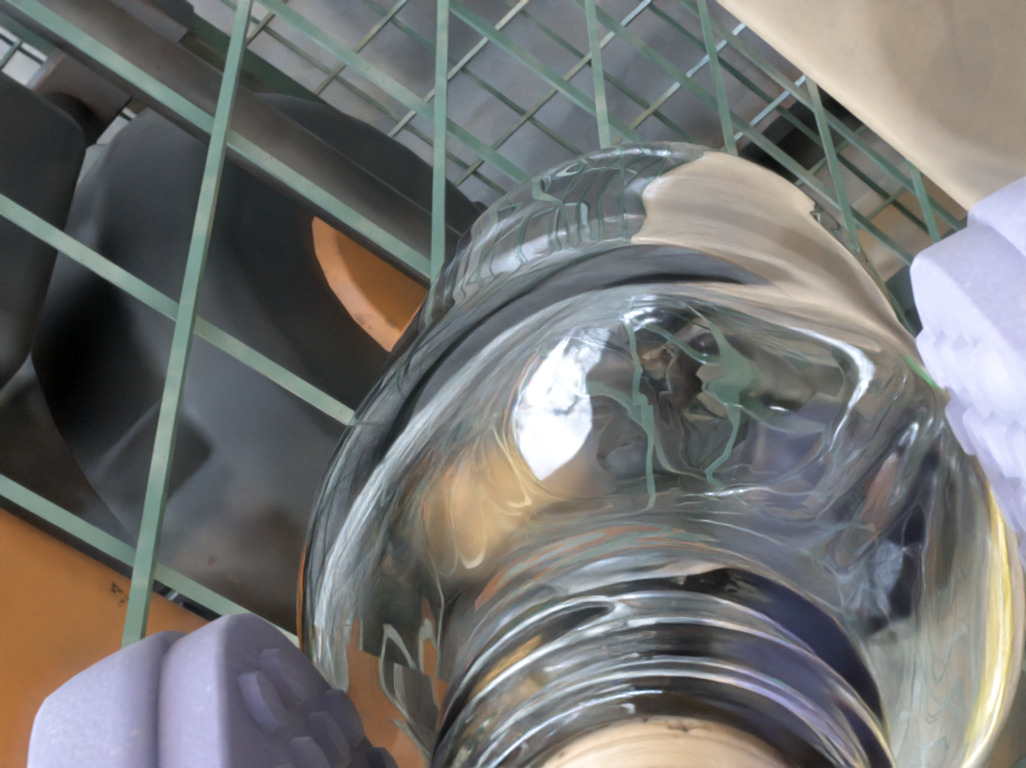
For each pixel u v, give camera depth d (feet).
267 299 1.882
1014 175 0.820
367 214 1.922
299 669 0.286
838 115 3.738
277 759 0.252
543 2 3.338
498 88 3.460
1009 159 0.814
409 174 2.243
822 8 0.762
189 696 0.248
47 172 1.750
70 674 1.457
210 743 0.237
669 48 3.408
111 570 1.597
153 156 1.964
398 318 1.994
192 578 1.911
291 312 1.898
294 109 2.147
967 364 0.246
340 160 1.907
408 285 2.048
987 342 0.232
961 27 0.769
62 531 2.079
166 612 1.586
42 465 2.010
